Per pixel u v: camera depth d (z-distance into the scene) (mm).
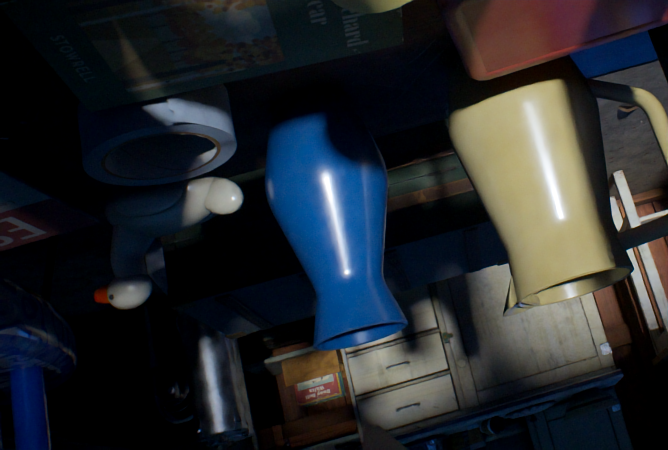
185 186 736
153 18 536
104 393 4267
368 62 734
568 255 677
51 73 615
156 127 632
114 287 744
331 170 704
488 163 711
